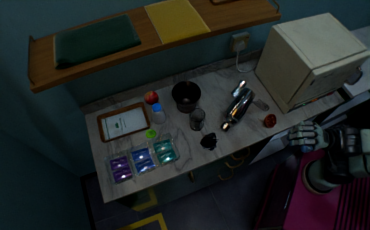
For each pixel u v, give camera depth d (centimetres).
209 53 104.1
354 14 122.6
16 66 67.6
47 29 62.4
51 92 84.2
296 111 102.9
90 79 87.8
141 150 92.8
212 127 99.0
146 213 159.7
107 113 99.9
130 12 67.6
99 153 93.1
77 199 144.0
